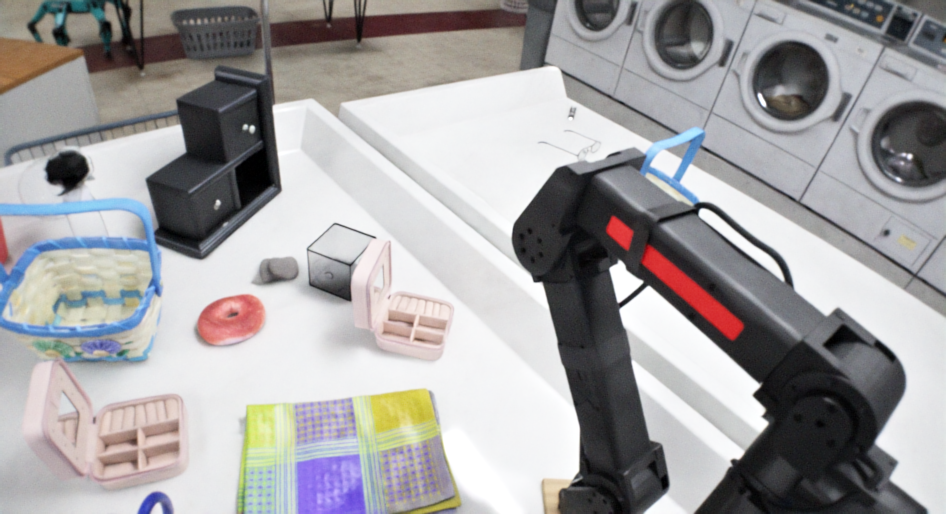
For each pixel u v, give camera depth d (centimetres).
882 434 74.2
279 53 374.6
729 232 113.2
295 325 74.0
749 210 122.8
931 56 237.9
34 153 144.8
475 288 81.3
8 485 48.5
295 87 331.8
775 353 30.9
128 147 89.9
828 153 251.7
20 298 57.6
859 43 224.2
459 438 64.2
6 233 77.6
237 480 55.3
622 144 140.2
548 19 381.4
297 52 380.9
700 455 60.1
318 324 74.8
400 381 69.4
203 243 81.2
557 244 42.2
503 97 143.1
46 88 142.7
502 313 78.0
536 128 139.4
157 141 93.1
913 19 236.9
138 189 92.0
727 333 33.5
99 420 54.9
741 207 123.3
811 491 30.9
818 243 116.3
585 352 45.5
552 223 41.9
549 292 47.4
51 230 80.2
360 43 415.8
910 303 103.5
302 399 64.9
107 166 88.0
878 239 244.4
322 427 61.0
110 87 298.0
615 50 332.8
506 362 74.8
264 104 85.9
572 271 43.7
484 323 79.8
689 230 36.2
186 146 83.2
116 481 50.1
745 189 295.0
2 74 132.9
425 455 60.0
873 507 28.6
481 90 137.6
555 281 46.7
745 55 269.4
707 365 80.6
